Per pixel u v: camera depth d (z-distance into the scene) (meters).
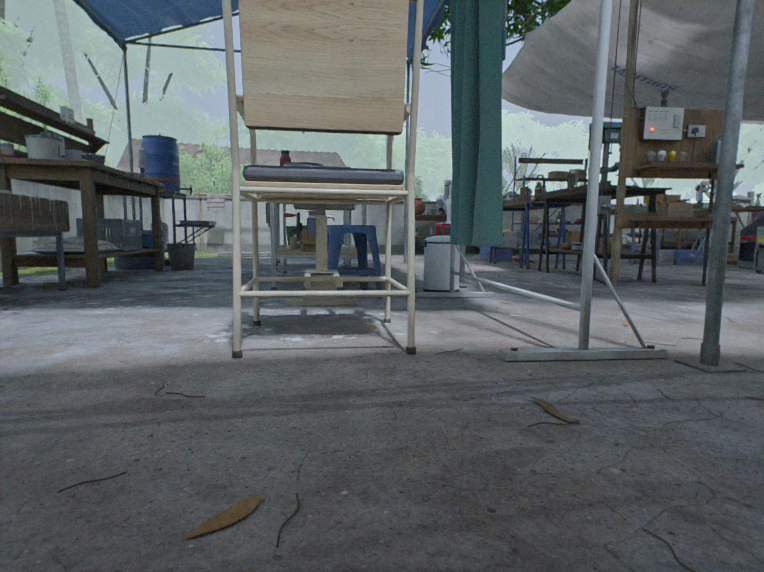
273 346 1.747
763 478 0.851
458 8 2.701
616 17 4.678
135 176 4.077
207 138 24.128
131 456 0.895
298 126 1.558
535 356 1.577
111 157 21.654
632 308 2.761
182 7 5.500
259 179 1.615
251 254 7.894
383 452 0.916
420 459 0.889
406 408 1.146
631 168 3.841
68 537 0.666
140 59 22.069
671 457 0.919
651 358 1.633
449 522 0.699
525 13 10.445
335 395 1.230
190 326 2.102
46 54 19.036
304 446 0.937
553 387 1.319
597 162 1.542
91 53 19.153
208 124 24.389
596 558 0.630
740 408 1.187
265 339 1.860
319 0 1.472
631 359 1.629
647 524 0.706
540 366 1.525
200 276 4.410
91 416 1.085
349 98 1.555
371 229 3.000
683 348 1.801
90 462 0.874
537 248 5.819
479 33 2.417
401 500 0.754
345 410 1.128
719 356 1.538
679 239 10.269
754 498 0.786
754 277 4.931
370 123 1.584
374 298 3.058
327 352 1.667
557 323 2.268
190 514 0.715
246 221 9.696
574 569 0.609
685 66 4.950
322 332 2.000
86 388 1.275
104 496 0.764
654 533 0.686
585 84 5.984
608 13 1.495
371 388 1.288
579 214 10.611
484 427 1.041
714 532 0.693
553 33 5.360
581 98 6.259
